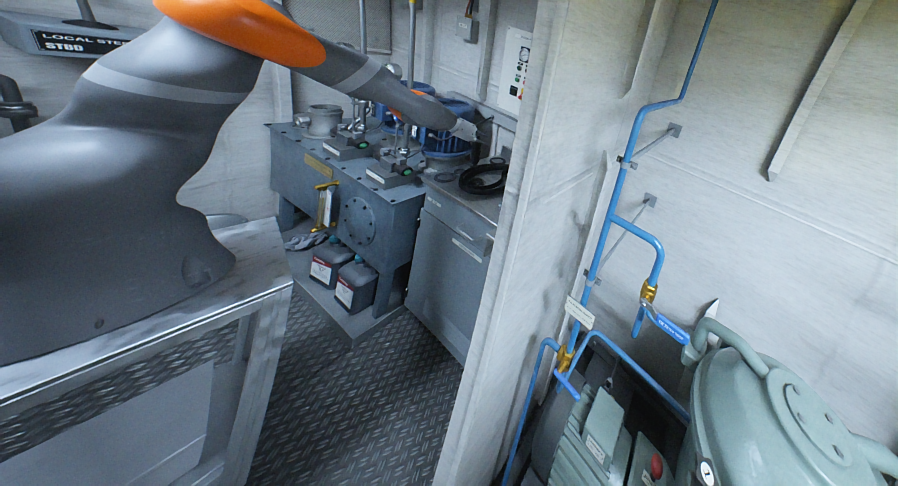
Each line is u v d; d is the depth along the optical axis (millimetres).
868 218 936
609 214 691
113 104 702
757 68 1011
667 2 984
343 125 1525
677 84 1150
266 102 1730
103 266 767
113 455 977
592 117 763
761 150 1039
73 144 705
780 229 1048
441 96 1891
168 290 829
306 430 1180
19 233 692
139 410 1040
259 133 1757
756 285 1115
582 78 640
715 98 1089
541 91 554
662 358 1353
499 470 1140
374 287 1508
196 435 997
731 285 1158
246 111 1695
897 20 852
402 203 1305
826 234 989
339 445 1156
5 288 734
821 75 894
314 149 1520
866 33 879
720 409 705
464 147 1581
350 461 1130
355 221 1379
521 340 883
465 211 1191
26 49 1221
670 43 1142
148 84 699
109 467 962
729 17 1032
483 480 1022
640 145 1264
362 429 1187
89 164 698
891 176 899
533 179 608
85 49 1265
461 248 1232
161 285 821
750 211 1085
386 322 1468
